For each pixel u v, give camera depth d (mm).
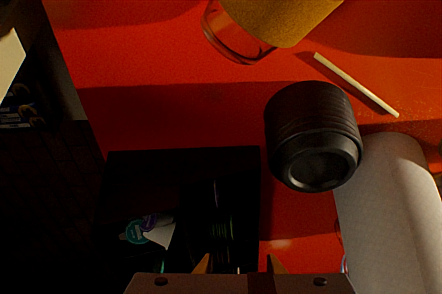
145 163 495
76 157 1891
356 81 423
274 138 410
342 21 371
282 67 413
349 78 418
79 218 2302
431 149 507
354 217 443
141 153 505
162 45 394
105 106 455
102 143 502
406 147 466
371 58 402
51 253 2654
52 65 720
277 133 407
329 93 415
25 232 2446
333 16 367
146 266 525
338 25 374
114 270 502
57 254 2662
